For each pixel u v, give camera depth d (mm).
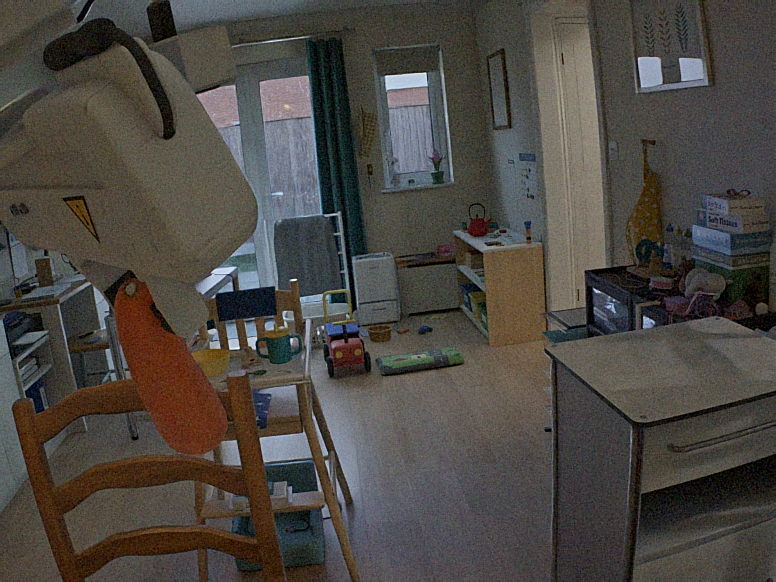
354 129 5149
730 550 1077
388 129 5327
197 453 412
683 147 2288
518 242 4169
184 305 280
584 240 4243
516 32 4065
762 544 1090
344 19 4946
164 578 2064
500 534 2192
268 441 3145
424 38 5043
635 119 2648
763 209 1685
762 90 1722
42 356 3254
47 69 4297
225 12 4400
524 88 4101
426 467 2744
